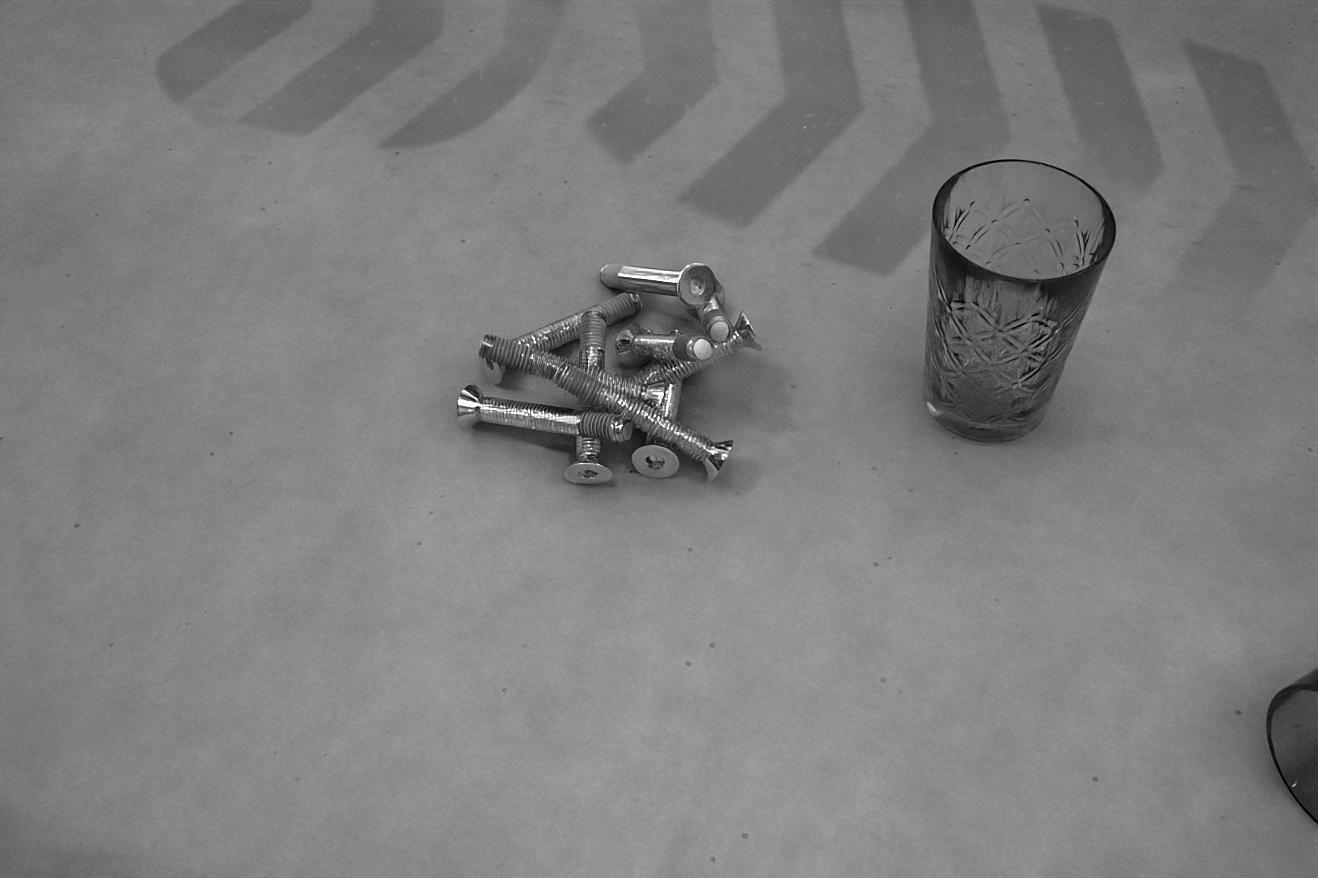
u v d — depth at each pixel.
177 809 0.694
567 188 0.945
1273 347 0.865
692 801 0.697
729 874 0.676
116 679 0.735
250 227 0.924
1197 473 0.811
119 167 0.957
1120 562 0.776
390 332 0.872
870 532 0.788
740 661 0.742
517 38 1.035
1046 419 0.833
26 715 0.723
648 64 1.018
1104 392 0.845
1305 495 0.802
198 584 0.768
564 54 1.025
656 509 0.797
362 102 0.995
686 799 0.698
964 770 0.706
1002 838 0.686
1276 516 0.794
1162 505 0.798
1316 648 0.745
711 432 0.828
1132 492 0.803
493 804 0.696
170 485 0.806
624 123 0.981
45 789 0.700
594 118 0.984
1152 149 0.967
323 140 0.972
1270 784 0.701
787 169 0.954
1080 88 1.003
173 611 0.759
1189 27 1.044
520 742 0.715
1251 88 1.003
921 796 0.698
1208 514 0.794
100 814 0.693
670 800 0.697
